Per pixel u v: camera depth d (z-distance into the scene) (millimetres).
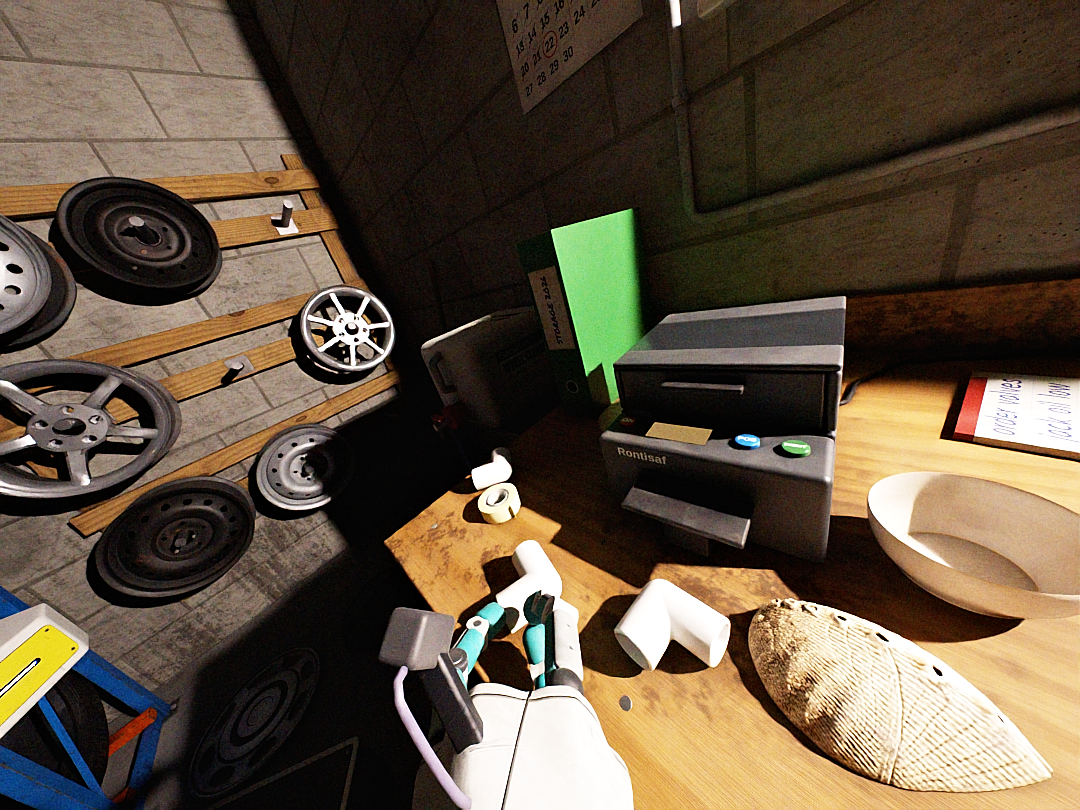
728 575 271
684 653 232
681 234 634
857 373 465
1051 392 330
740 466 255
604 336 564
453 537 408
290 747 1034
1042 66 330
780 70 451
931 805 153
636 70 563
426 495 2088
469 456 1145
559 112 687
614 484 364
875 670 180
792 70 443
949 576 194
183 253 1164
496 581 332
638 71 561
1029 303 387
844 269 499
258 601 1587
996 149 368
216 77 1328
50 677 459
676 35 492
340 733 1028
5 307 932
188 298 1332
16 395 951
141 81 1199
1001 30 336
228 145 1369
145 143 1219
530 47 660
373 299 1596
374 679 1147
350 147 1345
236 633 1523
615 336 590
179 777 1051
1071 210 355
